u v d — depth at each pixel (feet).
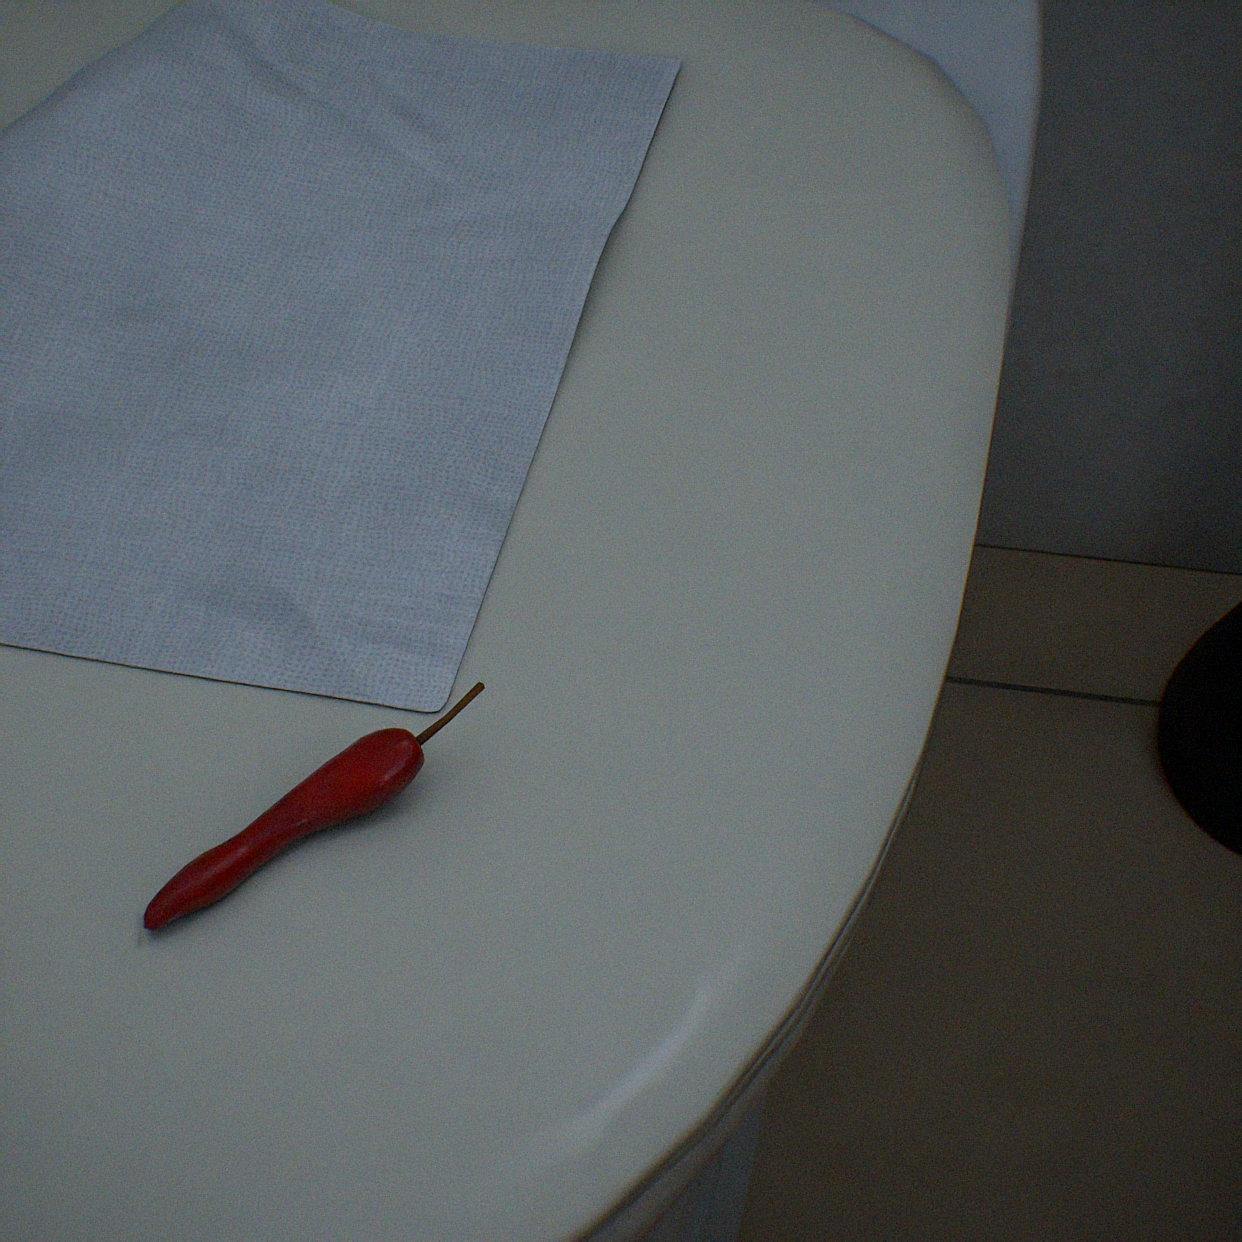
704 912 1.667
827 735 1.759
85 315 2.074
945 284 2.062
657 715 1.772
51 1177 1.564
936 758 3.582
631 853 1.697
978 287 2.074
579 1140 1.571
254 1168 1.560
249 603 1.856
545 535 1.889
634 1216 1.766
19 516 1.934
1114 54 3.174
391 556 1.877
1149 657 3.676
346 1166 1.558
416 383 2.001
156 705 1.802
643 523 1.892
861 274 2.071
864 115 2.210
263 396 2.004
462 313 2.050
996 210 2.147
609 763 1.745
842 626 1.823
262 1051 1.610
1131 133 3.253
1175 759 3.477
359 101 2.235
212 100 2.212
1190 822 3.476
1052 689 3.649
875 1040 3.282
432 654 1.812
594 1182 1.562
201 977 1.648
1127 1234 3.075
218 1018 1.627
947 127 2.204
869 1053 3.270
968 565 1.893
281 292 2.086
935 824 3.505
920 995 3.323
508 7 2.343
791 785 1.732
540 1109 1.578
